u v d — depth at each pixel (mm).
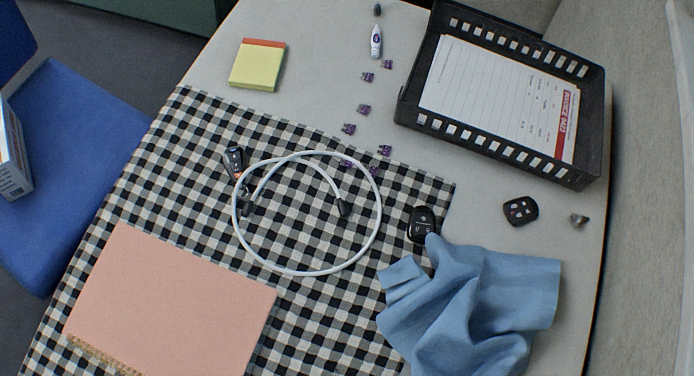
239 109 800
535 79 890
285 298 666
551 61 892
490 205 765
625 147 825
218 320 631
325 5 933
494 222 752
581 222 757
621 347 604
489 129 822
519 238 743
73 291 630
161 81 1718
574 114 862
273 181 746
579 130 851
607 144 849
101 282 634
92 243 666
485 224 749
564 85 893
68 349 592
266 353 629
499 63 897
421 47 889
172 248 671
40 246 892
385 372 632
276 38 881
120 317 615
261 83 814
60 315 610
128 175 722
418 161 788
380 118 819
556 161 743
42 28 1805
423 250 718
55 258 892
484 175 789
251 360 622
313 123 802
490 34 943
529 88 877
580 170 738
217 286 653
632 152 789
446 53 893
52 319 605
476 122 826
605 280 738
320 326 653
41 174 966
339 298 674
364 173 767
